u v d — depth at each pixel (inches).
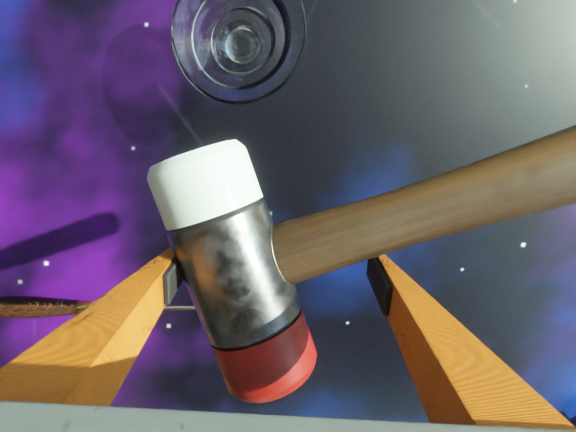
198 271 5.23
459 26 16.47
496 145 17.67
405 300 4.68
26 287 18.98
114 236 18.43
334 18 16.33
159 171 5.08
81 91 16.88
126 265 18.78
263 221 5.46
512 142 17.65
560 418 2.97
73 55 16.53
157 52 16.55
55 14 16.15
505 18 16.42
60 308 18.36
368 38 16.53
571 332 19.96
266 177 17.87
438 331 4.06
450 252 18.85
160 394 20.50
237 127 17.33
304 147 17.57
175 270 5.46
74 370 3.21
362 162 17.77
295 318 5.71
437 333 4.02
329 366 20.24
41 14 16.14
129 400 20.56
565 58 16.83
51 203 18.02
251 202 5.34
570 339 20.06
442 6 16.28
